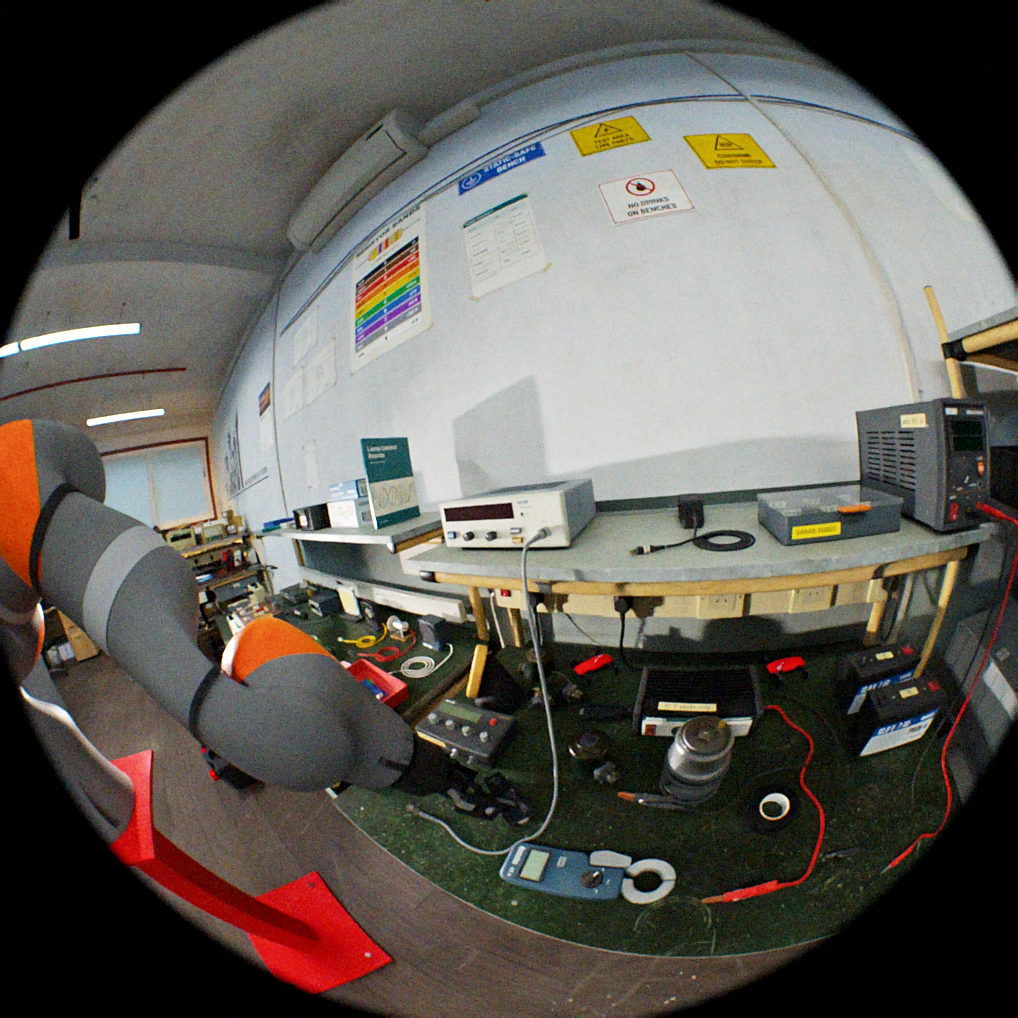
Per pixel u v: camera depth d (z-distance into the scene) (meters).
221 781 0.528
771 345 0.401
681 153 0.333
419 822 0.249
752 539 0.316
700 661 0.518
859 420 0.298
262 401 1.503
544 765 0.356
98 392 0.866
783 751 0.233
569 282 0.558
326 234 0.907
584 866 0.161
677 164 0.352
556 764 0.339
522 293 0.612
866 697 0.176
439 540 0.796
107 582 0.075
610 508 0.618
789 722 0.271
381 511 0.658
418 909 0.278
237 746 0.099
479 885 0.152
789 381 0.399
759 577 0.251
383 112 0.456
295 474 1.315
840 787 0.115
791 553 0.246
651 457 0.560
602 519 0.583
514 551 0.460
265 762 0.107
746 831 0.143
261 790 0.596
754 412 0.448
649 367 0.527
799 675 0.359
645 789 0.272
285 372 1.263
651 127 0.326
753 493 0.474
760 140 0.205
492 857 0.197
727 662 0.484
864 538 0.208
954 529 0.106
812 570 0.219
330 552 1.238
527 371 0.647
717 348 0.456
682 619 0.578
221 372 2.186
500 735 0.390
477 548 0.508
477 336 0.688
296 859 0.332
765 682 0.388
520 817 0.258
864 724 0.154
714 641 0.547
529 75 0.351
